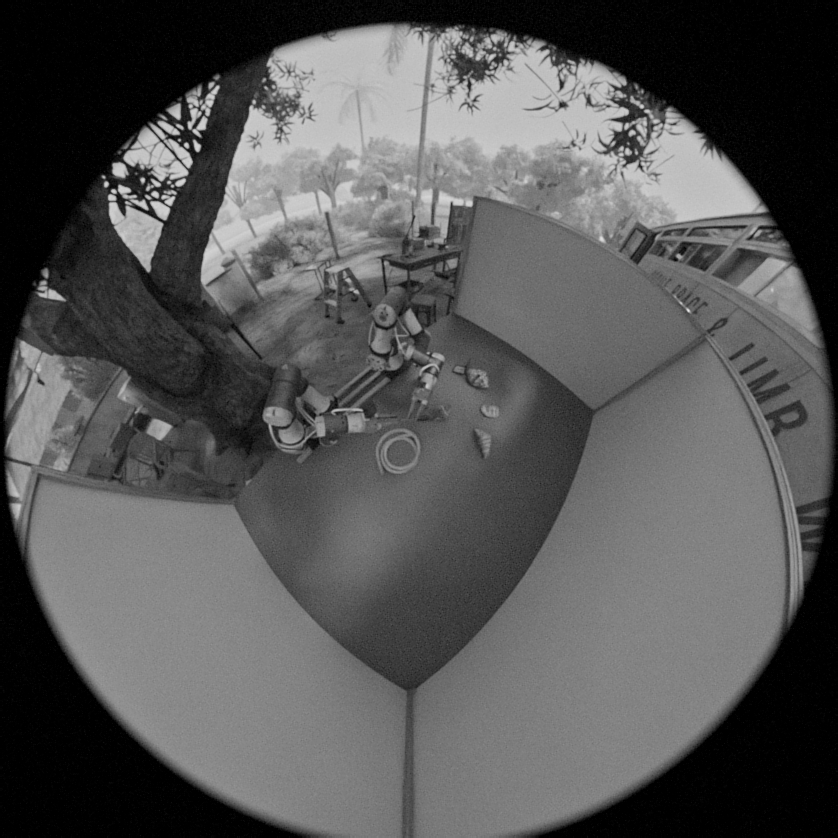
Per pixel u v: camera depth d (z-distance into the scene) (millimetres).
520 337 957
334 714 172
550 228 400
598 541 390
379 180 5011
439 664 429
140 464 1315
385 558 602
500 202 413
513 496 702
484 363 966
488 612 522
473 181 5332
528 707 140
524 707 145
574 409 888
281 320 2488
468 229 603
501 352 1014
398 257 1787
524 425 829
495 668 299
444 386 890
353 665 383
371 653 440
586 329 630
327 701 202
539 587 463
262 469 696
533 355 983
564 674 163
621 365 595
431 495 698
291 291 2959
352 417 530
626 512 355
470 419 827
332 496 678
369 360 684
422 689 357
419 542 630
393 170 4741
